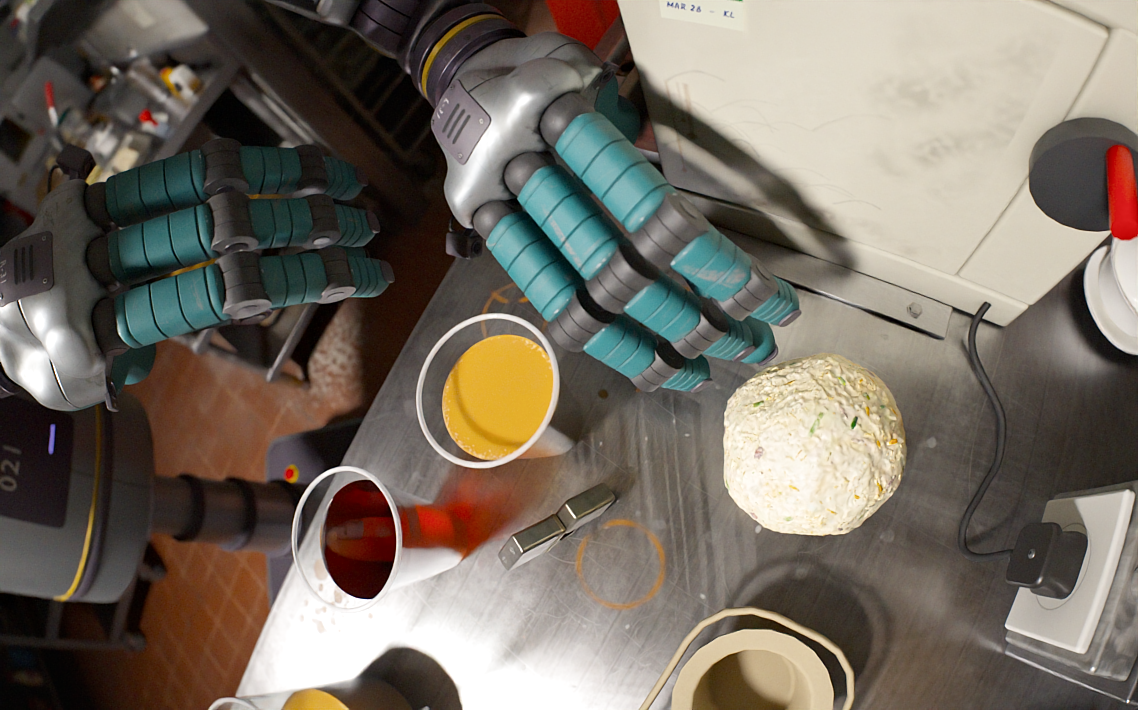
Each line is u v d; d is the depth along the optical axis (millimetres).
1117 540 137
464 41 282
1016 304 276
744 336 282
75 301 173
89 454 439
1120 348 252
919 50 173
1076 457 254
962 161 211
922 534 279
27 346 174
